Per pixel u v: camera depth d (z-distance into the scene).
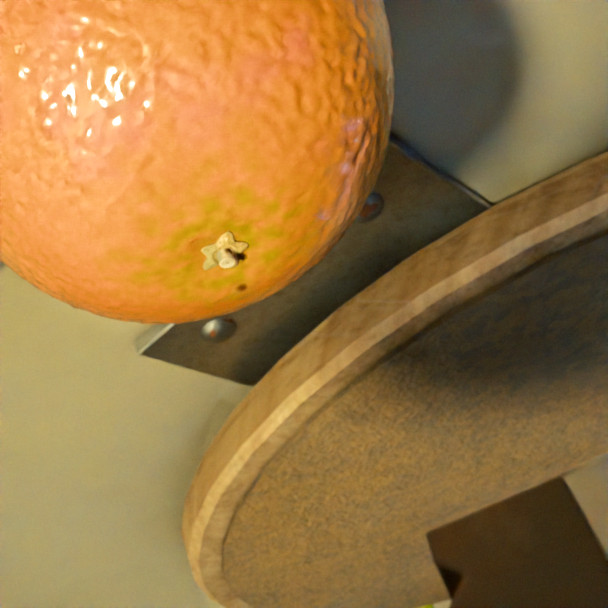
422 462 0.363
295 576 0.418
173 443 0.352
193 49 0.120
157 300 0.143
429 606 0.588
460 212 0.287
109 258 0.134
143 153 0.123
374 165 0.147
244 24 0.122
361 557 0.428
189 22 0.120
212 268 0.140
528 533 0.058
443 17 0.229
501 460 0.390
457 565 0.058
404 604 0.515
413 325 0.282
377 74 0.140
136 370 0.305
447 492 0.399
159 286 0.140
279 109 0.126
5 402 0.295
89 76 0.120
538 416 0.366
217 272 0.141
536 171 0.293
